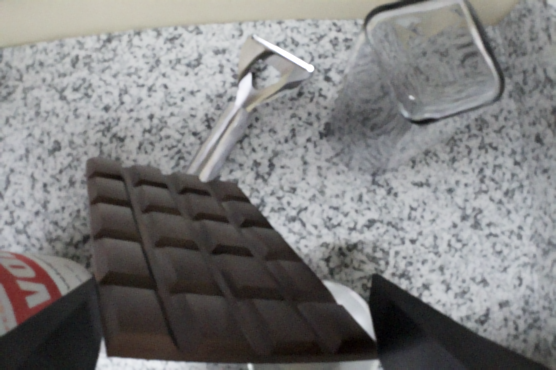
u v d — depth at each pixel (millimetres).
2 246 331
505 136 367
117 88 357
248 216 182
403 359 103
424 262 346
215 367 326
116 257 120
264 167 352
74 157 346
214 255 147
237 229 174
